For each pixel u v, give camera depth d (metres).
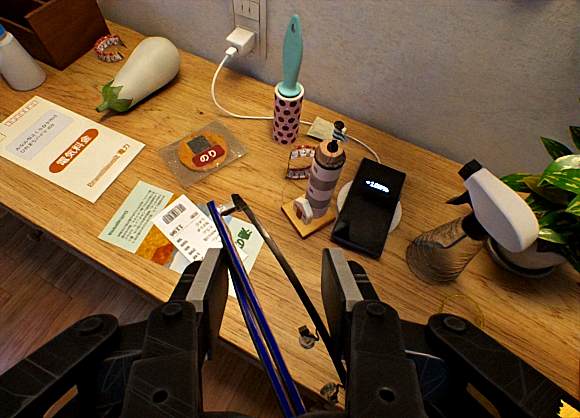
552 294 0.436
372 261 0.447
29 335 1.170
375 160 0.534
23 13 0.584
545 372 0.388
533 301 0.430
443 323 0.081
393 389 0.056
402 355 0.071
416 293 0.428
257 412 1.090
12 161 0.496
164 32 0.656
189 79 0.607
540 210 0.360
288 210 0.465
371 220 0.458
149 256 0.434
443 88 0.467
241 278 0.116
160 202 0.474
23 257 1.310
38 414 0.060
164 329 0.078
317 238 0.460
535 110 0.429
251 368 1.155
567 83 0.387
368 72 0.506
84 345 0.072
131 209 0.467
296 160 0.526
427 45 0.431
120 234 0.448
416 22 0.415
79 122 0.541
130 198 0.476
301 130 0.558
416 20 0.413
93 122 0.542
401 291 0.428
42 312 1.211
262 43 0.551
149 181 0.493
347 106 0.580
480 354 0.071
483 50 0.403
